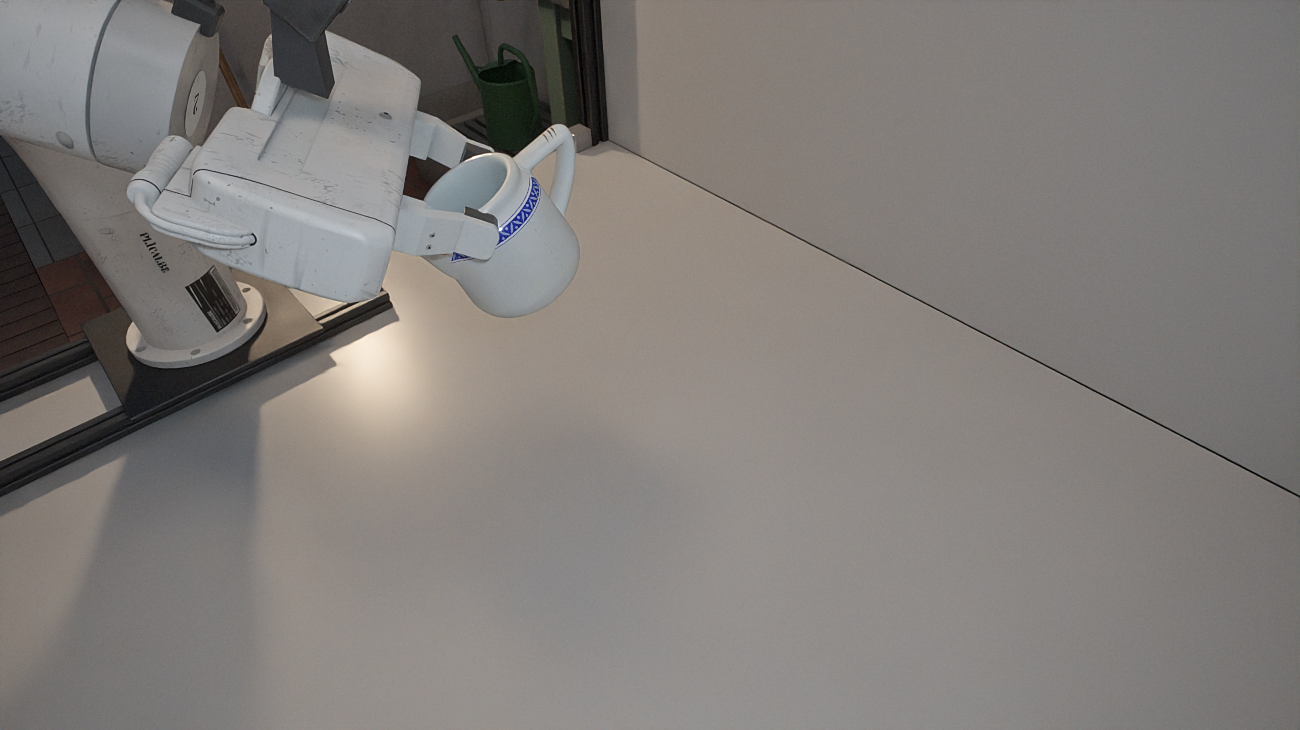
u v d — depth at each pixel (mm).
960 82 633
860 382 692
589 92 991
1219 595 528
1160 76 522
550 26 1311
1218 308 567
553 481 614
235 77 2131
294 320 733
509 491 607
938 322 753
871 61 686
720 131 881
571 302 788
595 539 572
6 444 655
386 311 783
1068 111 579
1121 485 600
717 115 872
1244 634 507
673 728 469
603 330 754
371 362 725
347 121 338
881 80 688
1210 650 499
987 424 651
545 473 620
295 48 308
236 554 568
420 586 546
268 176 275
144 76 288
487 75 2291
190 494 611
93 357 729
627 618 524
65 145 304
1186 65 508
